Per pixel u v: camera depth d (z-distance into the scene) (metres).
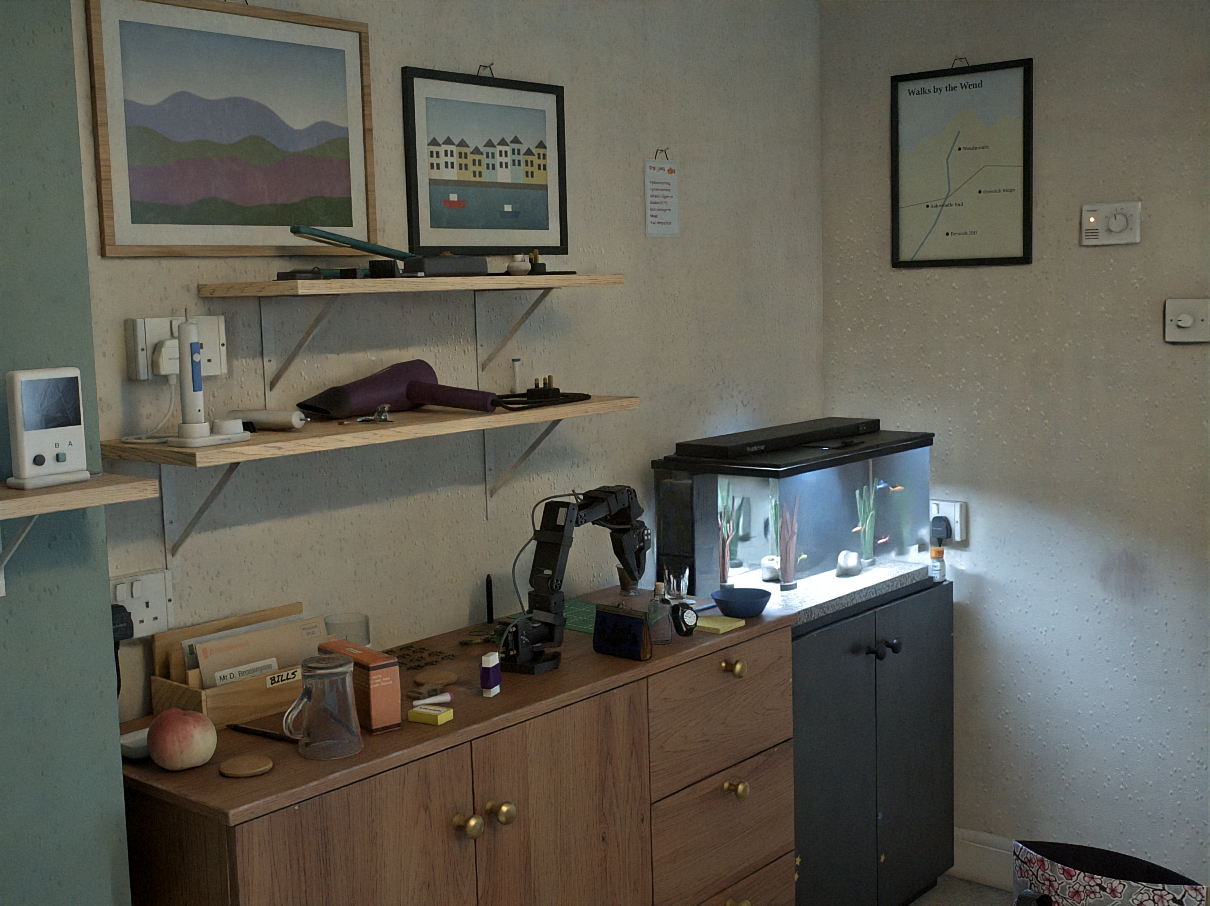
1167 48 2.853
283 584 2.256
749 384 3.211
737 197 3.139
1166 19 2.849
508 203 2.587
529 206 2.629
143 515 2.061
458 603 2.552
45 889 1.650
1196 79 2.824
